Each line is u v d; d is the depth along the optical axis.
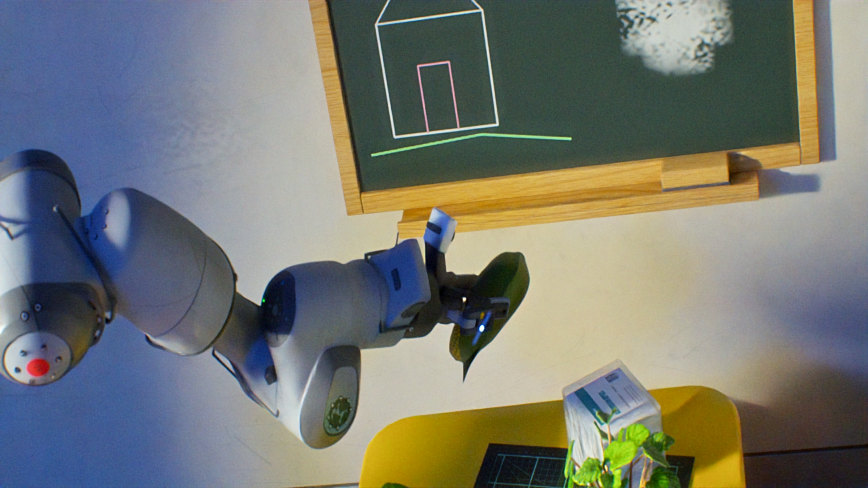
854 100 2.470
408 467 2.228
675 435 2.167
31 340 1.594
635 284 2.664
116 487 3.011
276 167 2.668
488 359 2.769
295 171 2.666
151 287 1.667
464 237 2.673
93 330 1.644
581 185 2.575
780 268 2.613
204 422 2.916
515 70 2.516
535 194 2.595
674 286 2.655
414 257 1.890
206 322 1.721
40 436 2.985
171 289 1.679
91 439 2.971
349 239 2.707
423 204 2.632
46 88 2.667
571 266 2.667
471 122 2.566
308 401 1.862
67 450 2.990
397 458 2.248
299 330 1.828
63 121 2.689
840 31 2.426
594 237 2.638
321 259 2.732
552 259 2.667
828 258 2.592
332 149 2.638
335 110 2.582
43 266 1.616
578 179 2.571
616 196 2.546
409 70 2.542
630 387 2.080
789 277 2.617
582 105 2.525
